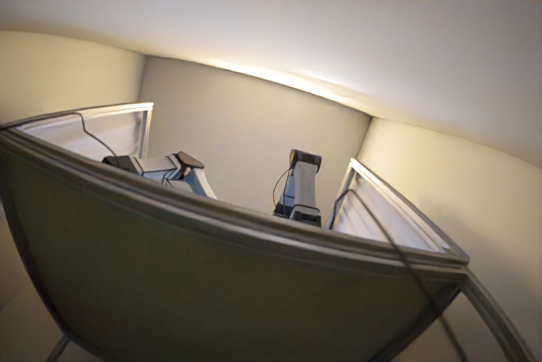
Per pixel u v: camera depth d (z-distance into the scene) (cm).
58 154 31.9
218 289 40.1
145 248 37.7
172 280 40.2
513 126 28.5
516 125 26.9
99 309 49.1
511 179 47.6
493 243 49.9
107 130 89.5
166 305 43.6
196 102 189.5
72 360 62.2
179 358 54.7
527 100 16.7
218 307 42.2
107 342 59.0
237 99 187.6
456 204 74.5
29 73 62.9
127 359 63.1
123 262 39.8
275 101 187.0
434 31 19.1
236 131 197.4
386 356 45.4
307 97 184.5
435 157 95.4
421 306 41.7
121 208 30.5
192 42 80.2
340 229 127.9
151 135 201.2
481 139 57.8
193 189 73.6
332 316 42.1
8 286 63.1
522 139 30.2
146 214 30.9
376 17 23.2
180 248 37.0
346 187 127.5
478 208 61.6
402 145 129.5
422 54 27.4
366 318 42.6
